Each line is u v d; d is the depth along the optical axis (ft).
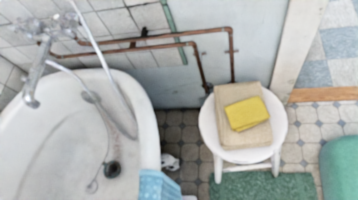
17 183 2.963
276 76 3.129
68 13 2.346
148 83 3.653
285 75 3.093
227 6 2.206
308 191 3.337
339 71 4.094
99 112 3.274
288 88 3.397
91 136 3.719
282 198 3.381
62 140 3.467
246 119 2.346
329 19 4.630
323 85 4.043
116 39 2.493
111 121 3.288
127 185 3.427
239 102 2.441
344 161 2.932
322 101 3.920
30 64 3.297
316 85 4.071
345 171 2.884
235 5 2.189
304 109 3.926
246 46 2.711
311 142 3.665
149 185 1.997
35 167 3.180
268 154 2.356
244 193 3.524
